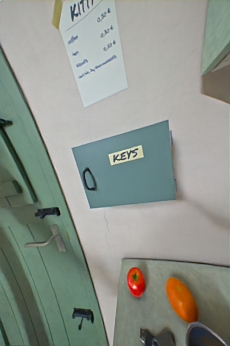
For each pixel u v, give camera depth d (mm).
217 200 304
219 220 317
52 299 620
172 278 287
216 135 266
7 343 781
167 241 370
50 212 430
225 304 272
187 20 233
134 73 266
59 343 691
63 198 401
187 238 352
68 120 328
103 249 441
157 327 255
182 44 240
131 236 396
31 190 429
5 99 356
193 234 344
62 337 674
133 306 288
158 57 251
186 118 268
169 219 347
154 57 252
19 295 665
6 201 454
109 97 289
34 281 612
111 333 557
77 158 269
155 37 246
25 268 599
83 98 303
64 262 516
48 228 479
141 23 245
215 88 246
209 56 196
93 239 438
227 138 264
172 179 235
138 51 256
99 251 449
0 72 321
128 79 271
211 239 337
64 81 303
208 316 259
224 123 258
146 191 255
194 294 289
